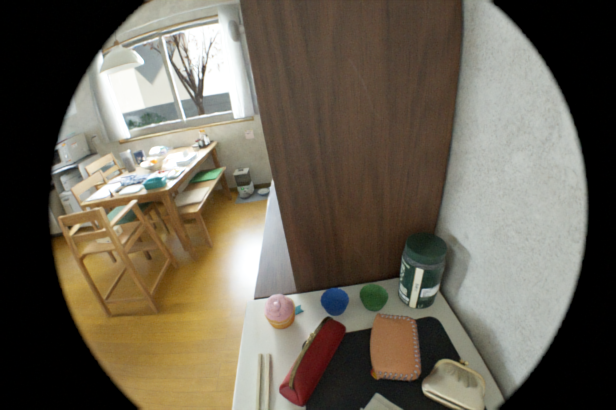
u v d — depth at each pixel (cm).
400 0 27.7
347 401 32.6
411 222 46.3
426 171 41.0
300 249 46.6
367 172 39.9
